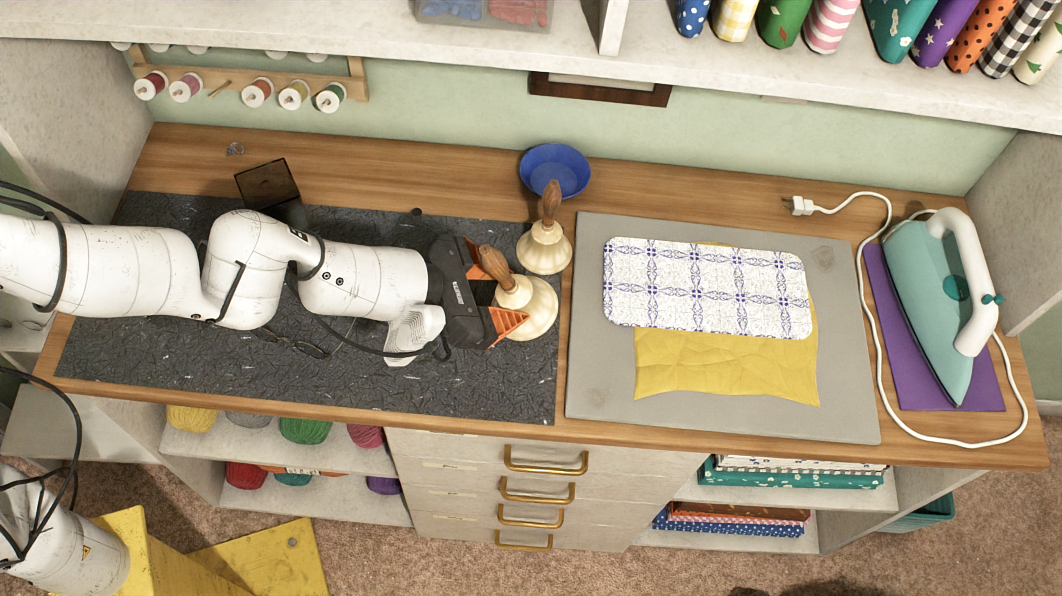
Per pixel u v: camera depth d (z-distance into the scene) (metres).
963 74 0.720
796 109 1.083
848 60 0.716
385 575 1.668
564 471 1.039
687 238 1.120
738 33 0.700
